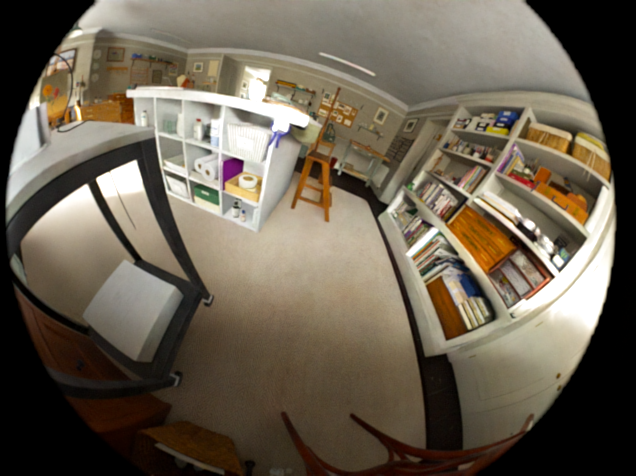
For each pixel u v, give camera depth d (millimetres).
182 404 217
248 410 306
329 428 302
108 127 100
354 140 3453
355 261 1262
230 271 798
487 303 541
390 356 650
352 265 1210
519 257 389
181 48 1855
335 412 370
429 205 1392
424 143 2200
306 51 1947
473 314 547
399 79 1738
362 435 272
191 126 728
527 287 291
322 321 752
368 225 1904
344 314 827
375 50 1278
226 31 1396
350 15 784
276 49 2084
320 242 1306
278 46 1935
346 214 1921
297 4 754
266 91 2944
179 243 302
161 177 198
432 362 630
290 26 1225
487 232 652
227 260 845
